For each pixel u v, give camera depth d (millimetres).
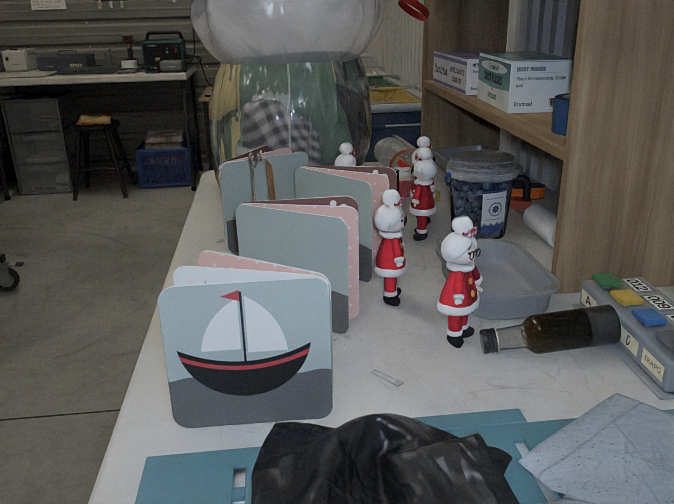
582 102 780
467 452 491
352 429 529
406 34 2750
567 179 815
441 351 739
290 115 1170
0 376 2084
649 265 874
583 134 795
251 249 801
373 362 720
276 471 524
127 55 4326
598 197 829
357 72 1256
